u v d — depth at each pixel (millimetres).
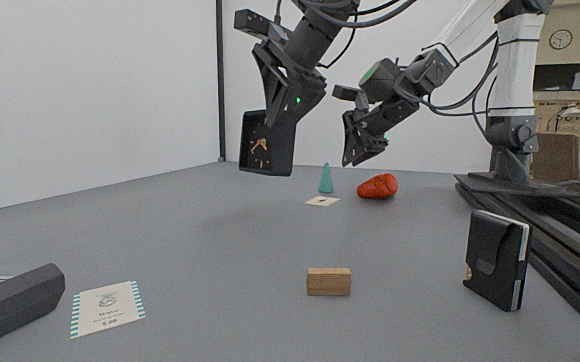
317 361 231
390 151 1193
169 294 318
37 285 274
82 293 315
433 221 569
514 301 294
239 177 998
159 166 1042
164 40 1024
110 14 827
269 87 485
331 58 1203
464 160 1119
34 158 674
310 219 572
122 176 900
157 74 1004
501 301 299
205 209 628
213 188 828
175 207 640
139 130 949
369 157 721
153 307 295
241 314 286
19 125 642
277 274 363
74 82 746
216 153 1377
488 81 1057
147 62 961
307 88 468
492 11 598
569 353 242
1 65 606
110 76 839
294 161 1320
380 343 251
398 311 294
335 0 411
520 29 612
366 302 308
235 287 333
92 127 799
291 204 675
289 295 319
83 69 766
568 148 1714
